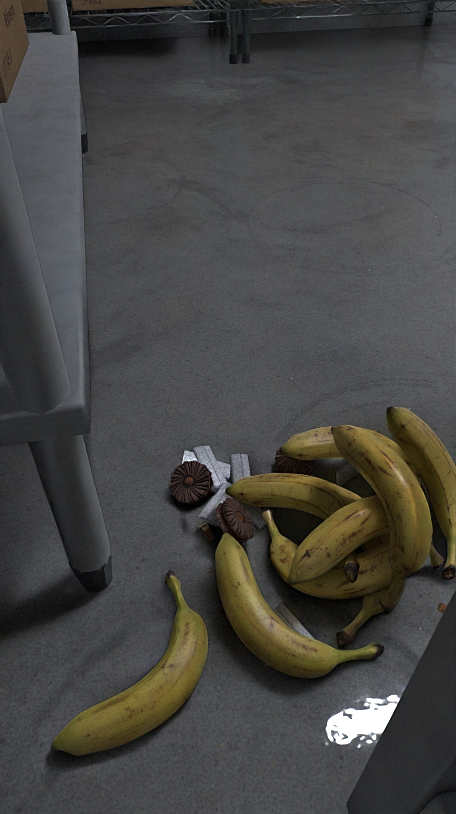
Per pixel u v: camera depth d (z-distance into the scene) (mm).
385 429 738
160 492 667
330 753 472
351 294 966
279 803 447
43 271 538
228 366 831
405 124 1576
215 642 539
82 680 515
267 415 758
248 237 1113
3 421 401
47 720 491
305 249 1077
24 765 467
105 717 460
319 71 1969
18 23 1091
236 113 1652
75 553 522
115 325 906
